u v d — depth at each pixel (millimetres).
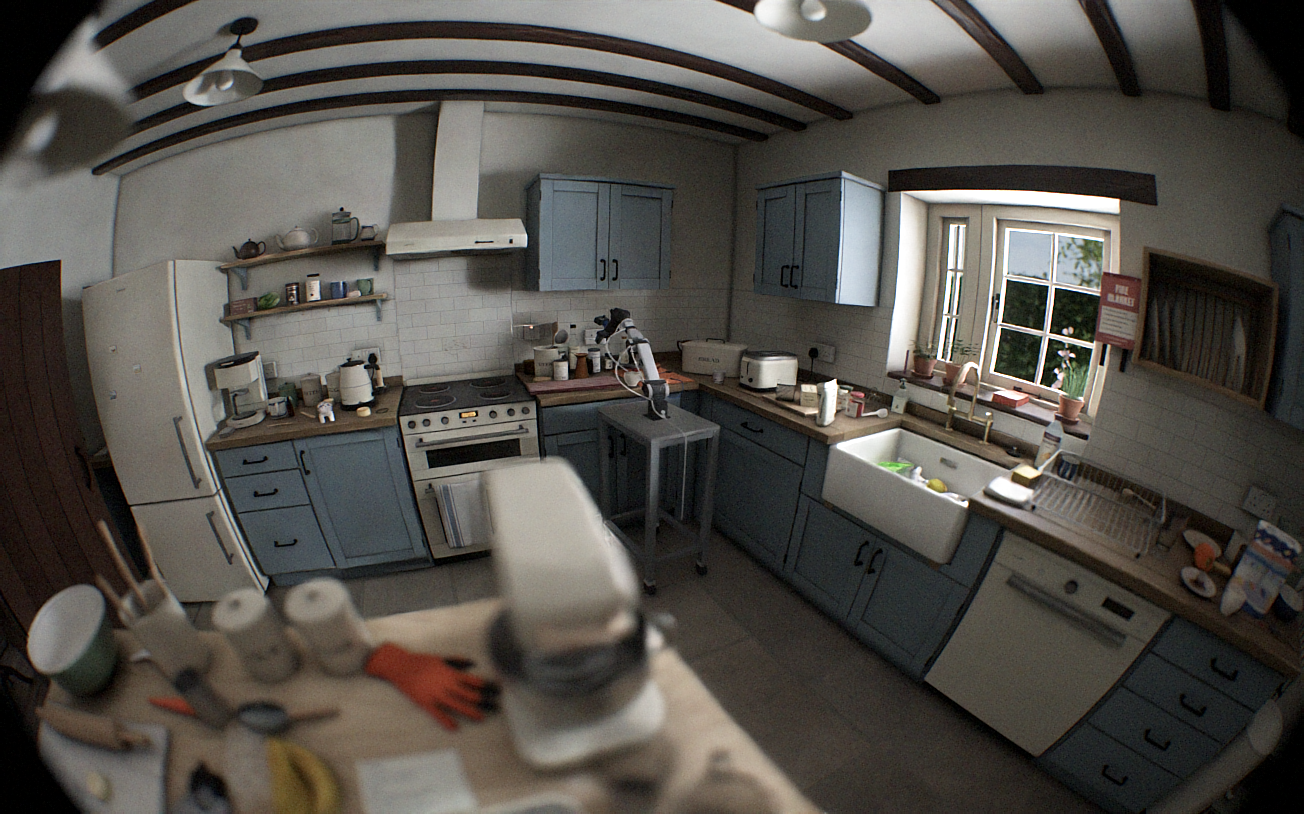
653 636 481
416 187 1849
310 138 1451
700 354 2451
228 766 247
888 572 1410
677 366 2674
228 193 1318
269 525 1493
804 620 1770
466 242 1670
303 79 933
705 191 2597
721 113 1988
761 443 1974
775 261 2079
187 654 361
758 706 1322
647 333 2749
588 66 1417
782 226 1983
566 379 2267
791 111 1851
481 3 826
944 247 1804
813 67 1308
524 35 1055
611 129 2190
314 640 475
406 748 414
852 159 1837
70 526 585
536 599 373
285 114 1167
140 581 993
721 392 2132
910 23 810
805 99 1610
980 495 1080
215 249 1391
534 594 375
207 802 152
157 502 1106
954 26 738
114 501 1032
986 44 740
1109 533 793
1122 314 914
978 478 1440
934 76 1128
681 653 1600
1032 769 760
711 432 1828
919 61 1047
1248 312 451
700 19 1026
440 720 469
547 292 2378
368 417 1625
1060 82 773
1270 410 352
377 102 1378
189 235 1267
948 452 1559
